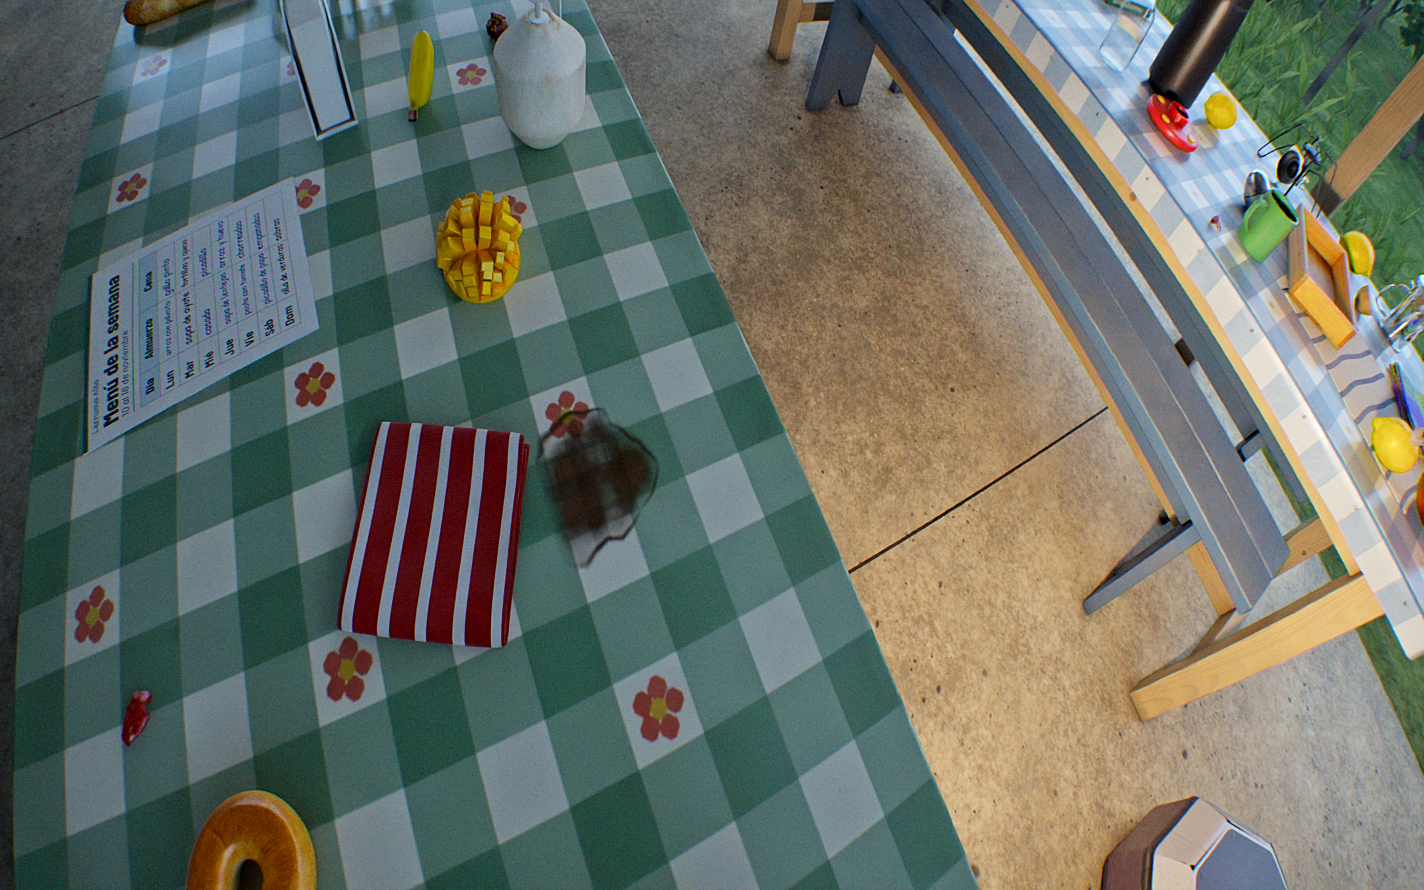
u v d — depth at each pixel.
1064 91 1.153
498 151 0.709
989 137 1.487
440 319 0.597
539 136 0.684
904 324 1.754
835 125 2.110
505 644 0.475
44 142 1.536
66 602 0.413
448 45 0.787
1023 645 1.393
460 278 0.595
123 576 0.434
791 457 0.598
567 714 0.468
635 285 0.654
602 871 0.425
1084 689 1.370
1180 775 1.310
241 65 0.719
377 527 0.490
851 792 0.477
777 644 0.519
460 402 0.563
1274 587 1.621
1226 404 1.455
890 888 0.449
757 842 0.451
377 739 0.432
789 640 0.523
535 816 0.433
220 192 0.621
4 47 1.709
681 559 0.537
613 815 0.443
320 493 0.502
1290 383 0.861
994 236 2.021
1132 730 1.343
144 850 0.359
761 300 1.693
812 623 0.532
